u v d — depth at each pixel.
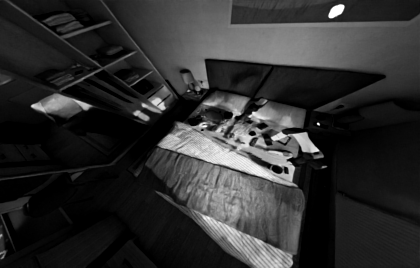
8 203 1.079
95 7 0.796
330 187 1.129
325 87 0.811
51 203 0.991
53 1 0.827
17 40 0.787
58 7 0.855
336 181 1.113
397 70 0.602
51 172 0.978
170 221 1.133
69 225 1.176
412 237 0.583
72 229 1.145
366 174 0.937
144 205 1.244
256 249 0.574
